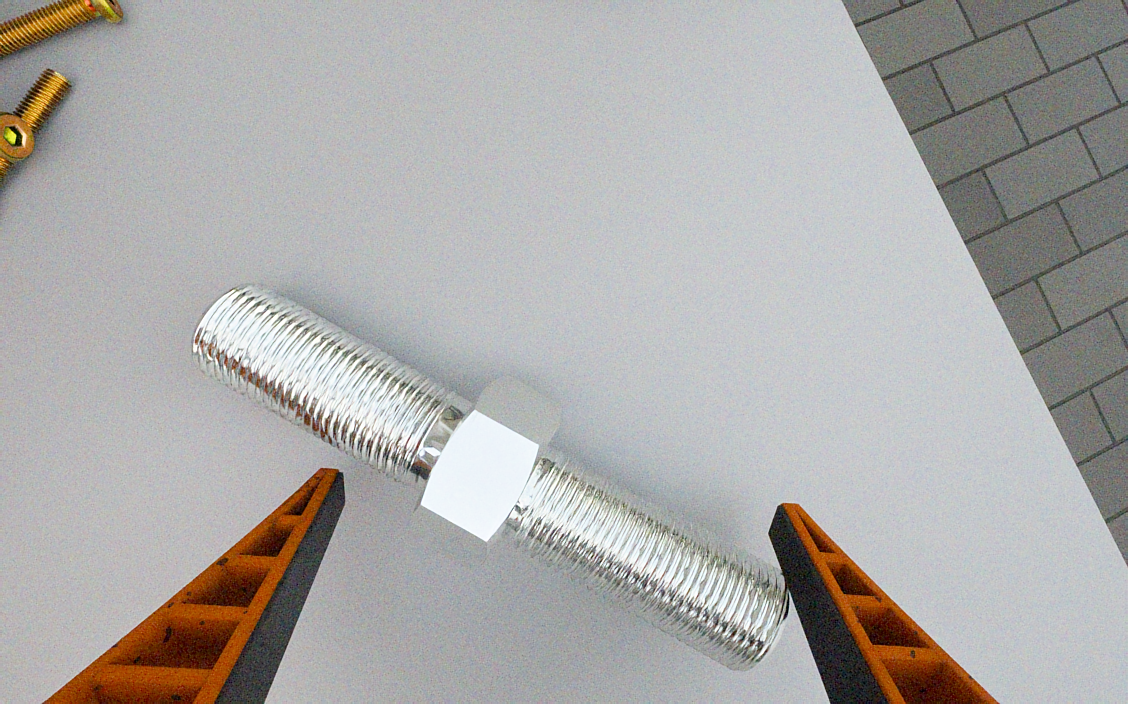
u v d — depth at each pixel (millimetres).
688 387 163
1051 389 997
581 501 126
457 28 164
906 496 167
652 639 156
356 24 161
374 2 162
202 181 153
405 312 156
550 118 165
